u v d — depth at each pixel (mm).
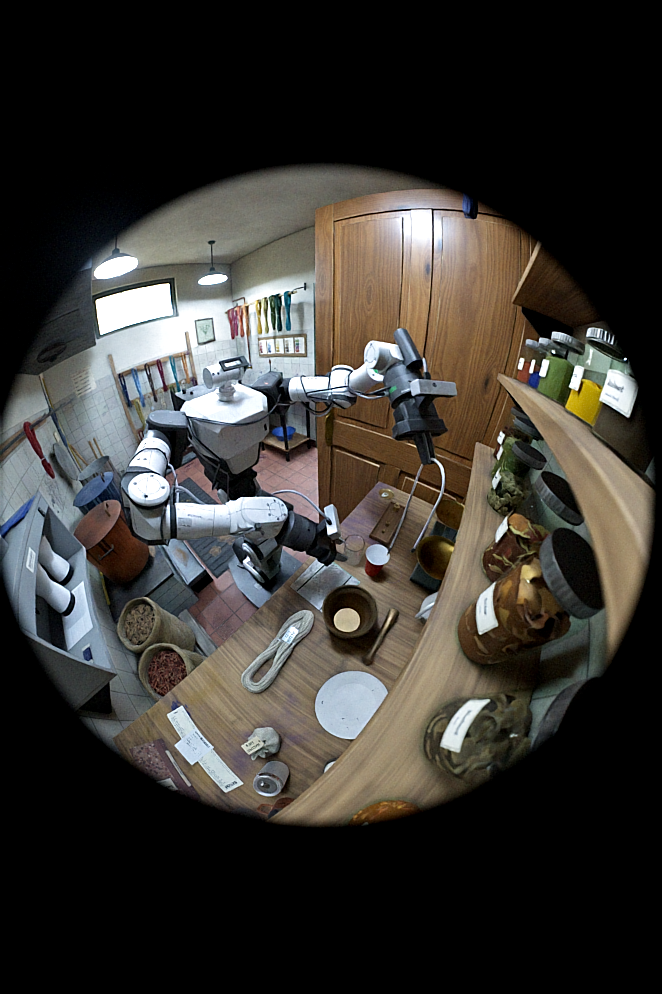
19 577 132
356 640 550
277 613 615
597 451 66
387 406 961
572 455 75
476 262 350
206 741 277
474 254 331
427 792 67
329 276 692
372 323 755
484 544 345
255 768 241
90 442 1678
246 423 582
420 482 1083
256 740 261
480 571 303
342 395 617
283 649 506
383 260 534
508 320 425
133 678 556
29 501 280
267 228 1116
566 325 244
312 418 2860
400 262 508
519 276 287
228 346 2786
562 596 92
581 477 63
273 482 2512
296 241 1358
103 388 1584
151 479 308
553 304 194
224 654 496
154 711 301
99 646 313
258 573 1272
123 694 402
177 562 1449
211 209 574
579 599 77
